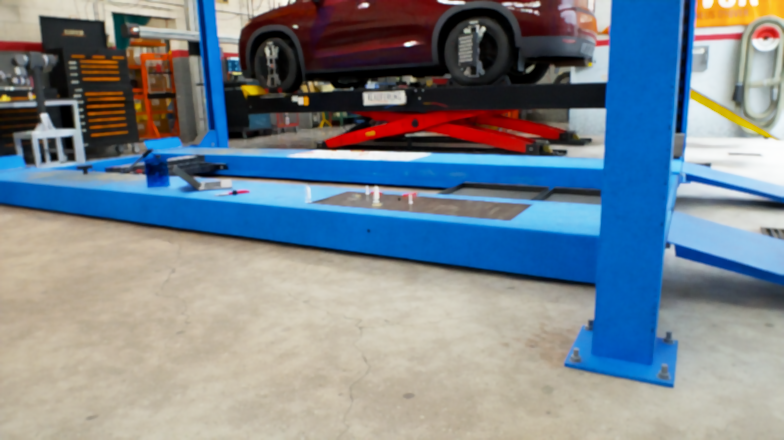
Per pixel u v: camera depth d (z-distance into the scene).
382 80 13.983
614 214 1.309
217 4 9.706
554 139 7.171
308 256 2.418
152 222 3.031
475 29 5.658
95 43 7.425
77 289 2.072
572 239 1.887
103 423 1.188
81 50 6.801
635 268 1.311
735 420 1.119
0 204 3.997
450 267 2.202
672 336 1.520
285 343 1.566
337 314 1.765
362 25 6.263
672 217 2.055
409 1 5.923
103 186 3.315
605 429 1.115
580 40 5.572
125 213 3.141
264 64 6.867
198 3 5.916
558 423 1.143
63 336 1.648
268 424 1.175
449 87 5.749
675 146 3.733
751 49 6.770
